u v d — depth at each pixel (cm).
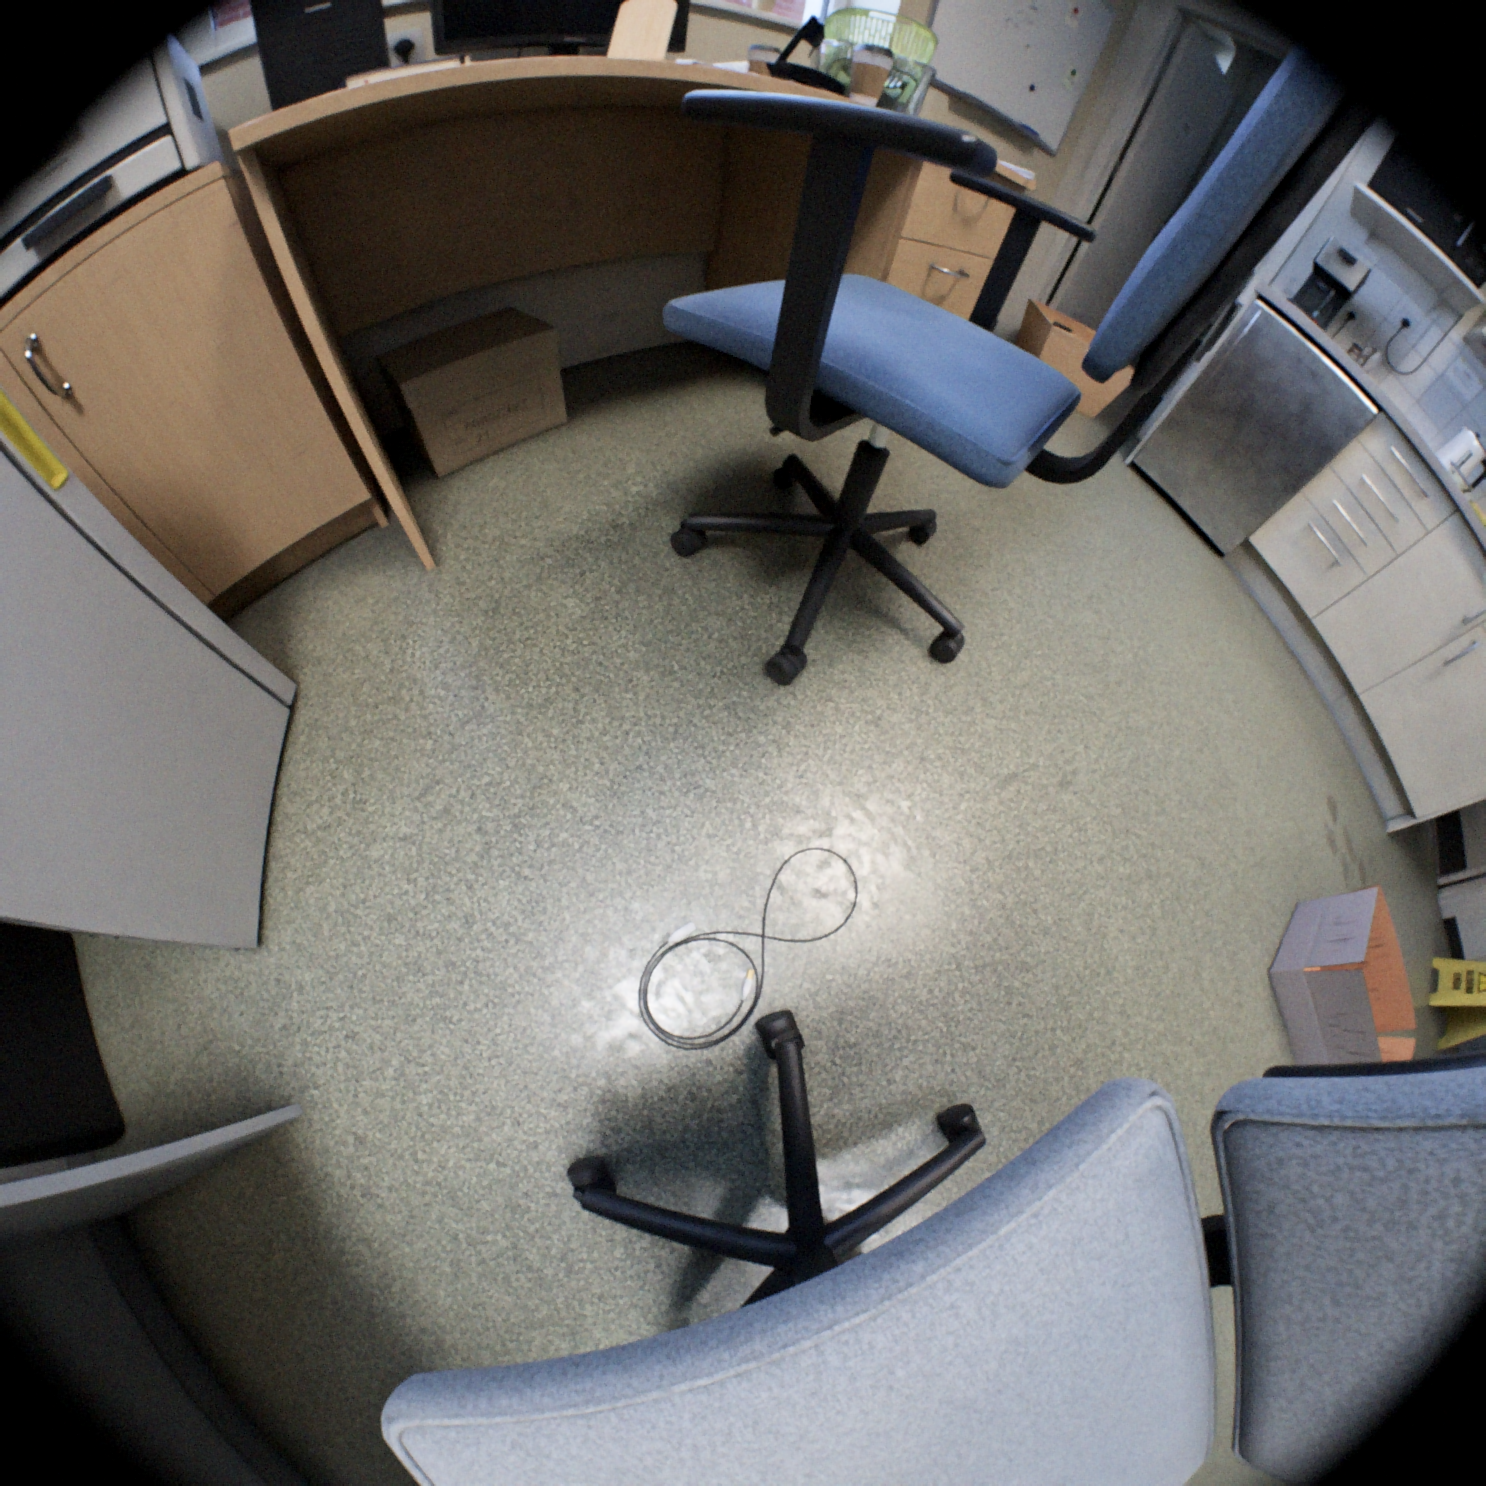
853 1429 8.3
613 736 67.5
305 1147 40.0
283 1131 40.1
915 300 47.7
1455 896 75.0
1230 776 81.6
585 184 59.9
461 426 78.7
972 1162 50.1
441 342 69.4
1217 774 81.0
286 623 68.5
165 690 35.4
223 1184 33.7
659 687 71.2
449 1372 9.7
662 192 69.1
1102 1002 60.0
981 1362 9.5
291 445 51.2
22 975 24.7
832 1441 8.0
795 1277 32.7
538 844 60.7
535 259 71.7
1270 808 80.6
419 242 53.7
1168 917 66.6
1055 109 57.6
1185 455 111.2
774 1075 53.4
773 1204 46.8
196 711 40.8
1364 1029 39.7
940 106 60.3
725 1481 6.8
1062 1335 9.6
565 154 51.2
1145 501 125.0
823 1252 34.6
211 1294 23.7
